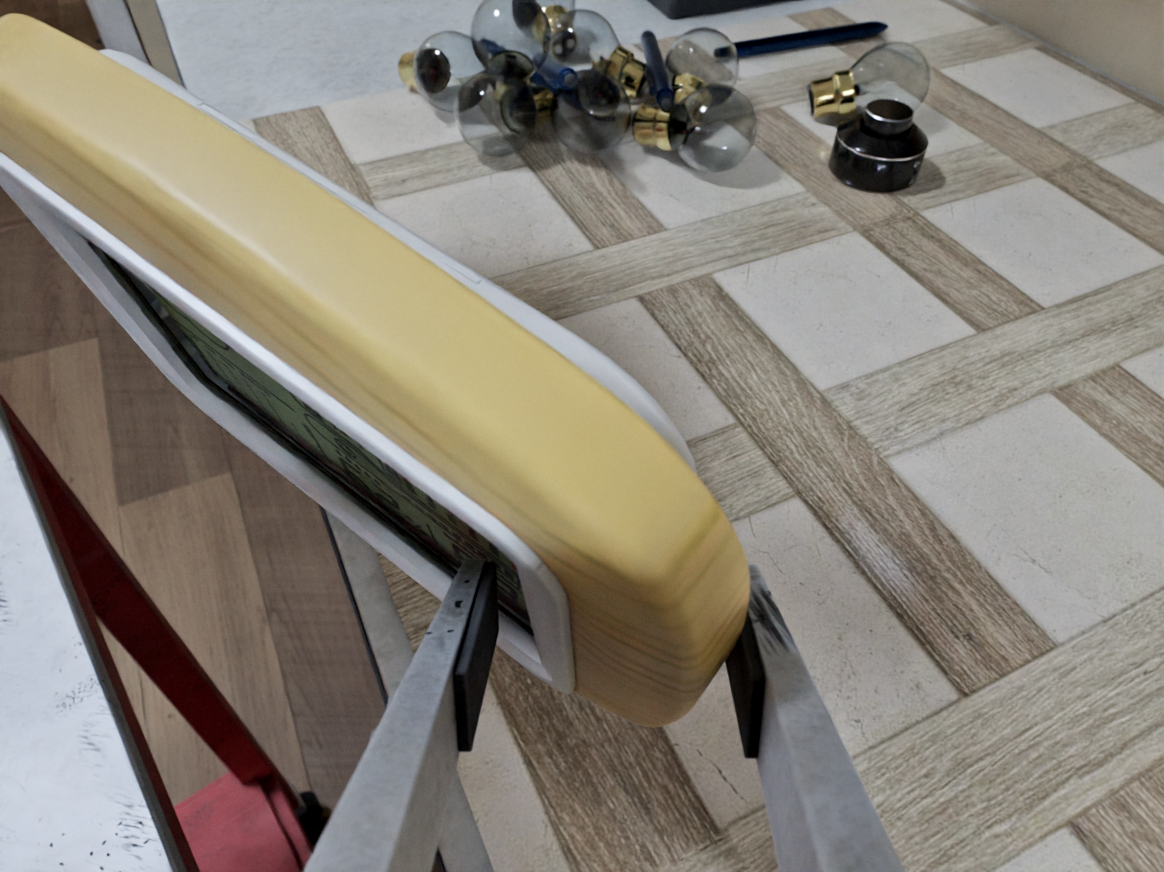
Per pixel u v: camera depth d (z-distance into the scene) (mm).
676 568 97
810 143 489
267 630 1262
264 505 1422
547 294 389
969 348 368
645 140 468
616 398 97
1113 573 289
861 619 276
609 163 470
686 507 97
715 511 100
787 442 329
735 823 231
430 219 430
